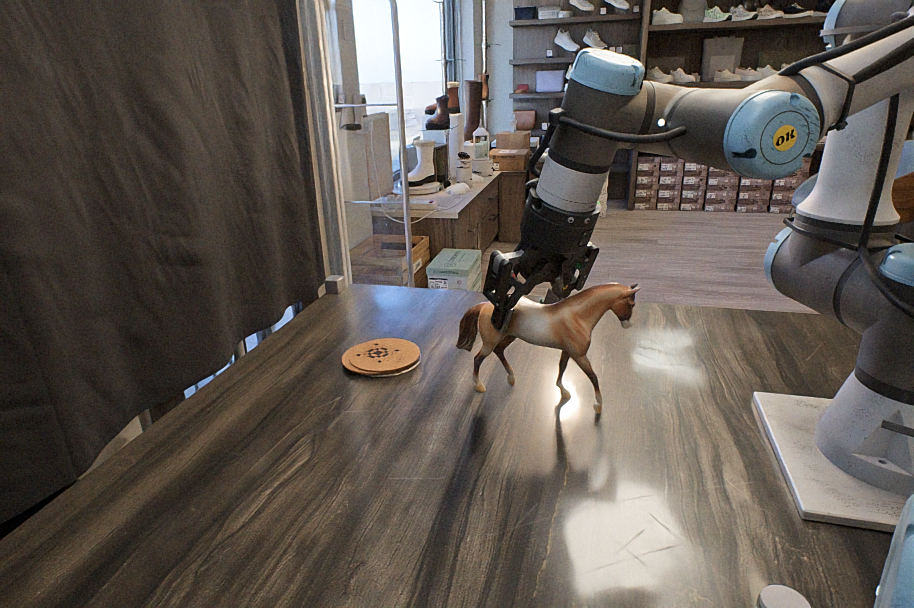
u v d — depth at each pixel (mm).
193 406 708
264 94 896
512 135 4269
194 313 746
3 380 514
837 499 505
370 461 595
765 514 506
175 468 595
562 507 523
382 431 645
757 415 650
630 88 492
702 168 4751
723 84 4465
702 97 471
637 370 756
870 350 520
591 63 487
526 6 5036
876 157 541
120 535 509
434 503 533
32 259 527
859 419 527
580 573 454
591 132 493
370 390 730
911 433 260
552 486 550
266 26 879
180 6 692
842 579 440
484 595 437
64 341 567
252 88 838
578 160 527
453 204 3035
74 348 583
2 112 496
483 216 3585
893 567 233
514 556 472
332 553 481
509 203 4070
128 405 677
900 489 506
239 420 676
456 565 465
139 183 657
